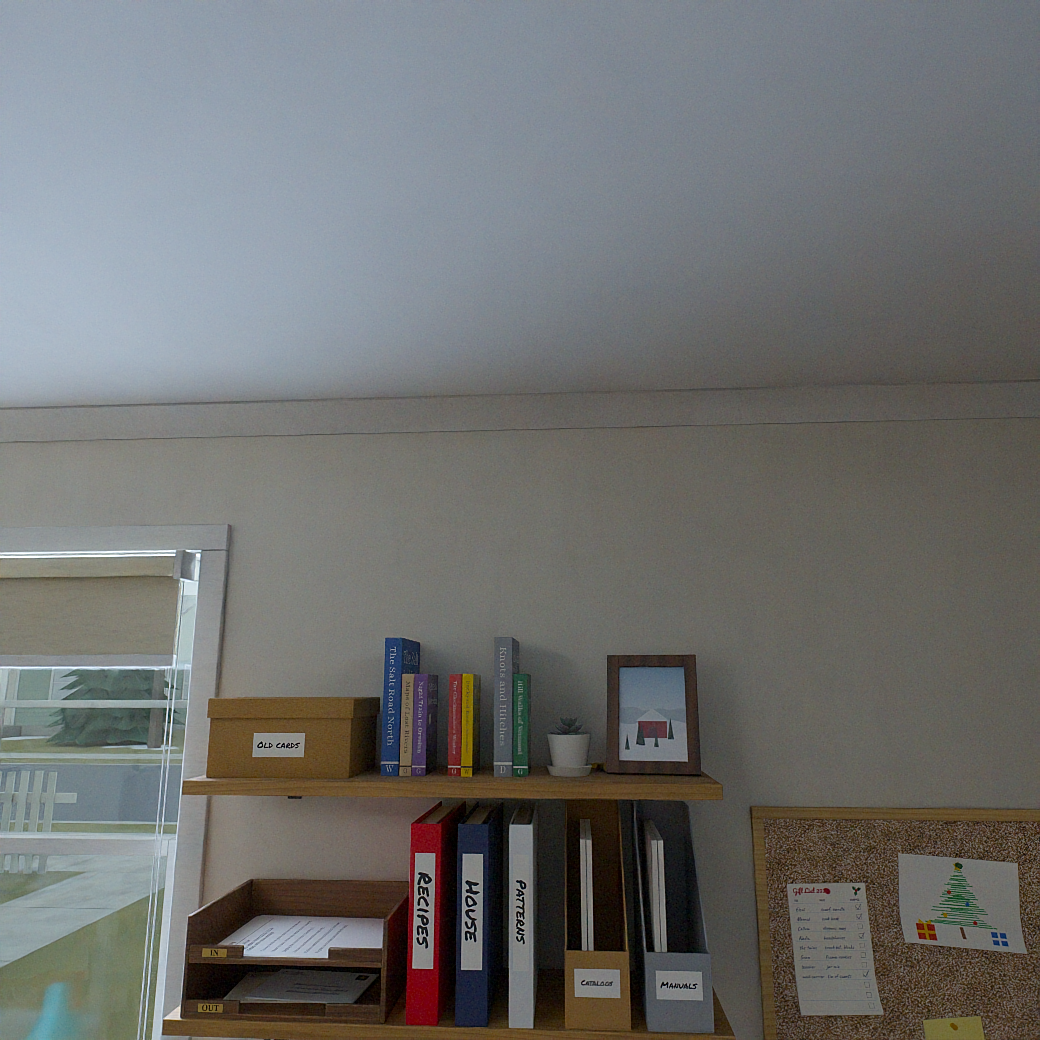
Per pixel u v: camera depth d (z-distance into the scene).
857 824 1.453
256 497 1.682
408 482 1.665
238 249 1.087
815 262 1.122
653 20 0.713
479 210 0.998
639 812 1.482
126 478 1.713
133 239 1.063
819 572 1.564
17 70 0.771
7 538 1.687
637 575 1.589
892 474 1.593
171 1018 1.233
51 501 1.715
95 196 0.969
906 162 0.907
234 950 1.248
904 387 1.572
